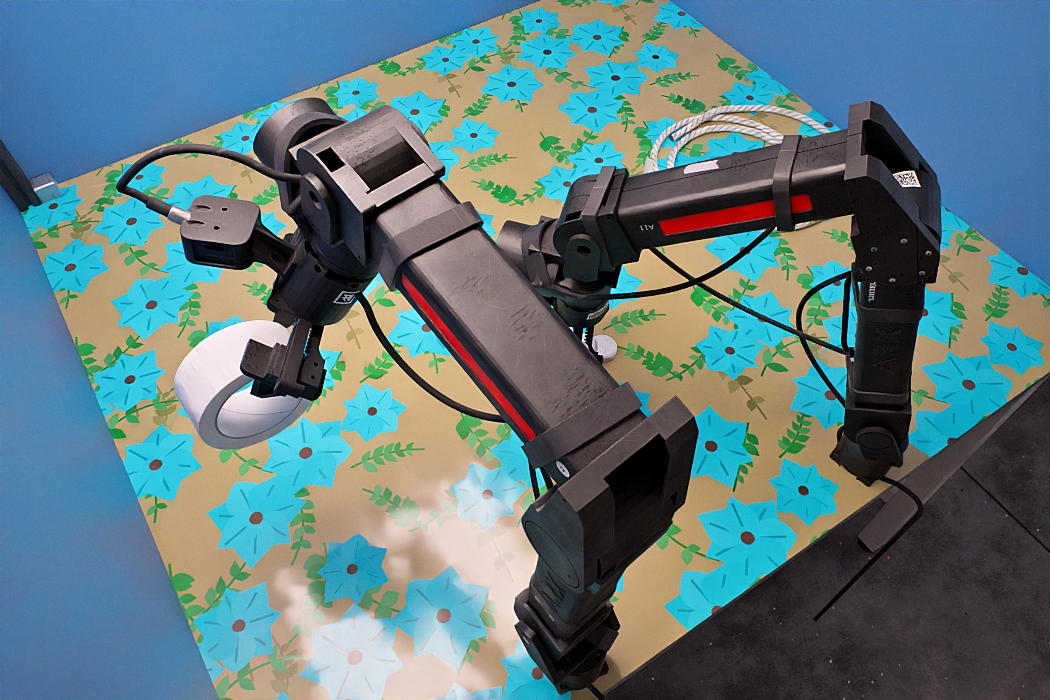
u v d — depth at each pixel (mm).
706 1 1357
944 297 1047
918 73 1077
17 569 463
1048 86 939
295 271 573
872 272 628
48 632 459
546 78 1312
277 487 900
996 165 1042
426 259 444
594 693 765
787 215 622
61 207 1153
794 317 1030
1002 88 988
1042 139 974
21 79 1051
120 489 834
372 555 854
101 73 1103
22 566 473
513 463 915
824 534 870
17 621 427
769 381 975
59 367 856
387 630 810
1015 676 1482
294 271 574
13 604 433
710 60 1336
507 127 1244
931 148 1113
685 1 1401
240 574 844
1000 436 1766
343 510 884
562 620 618
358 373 987
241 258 556
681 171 669
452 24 1370
